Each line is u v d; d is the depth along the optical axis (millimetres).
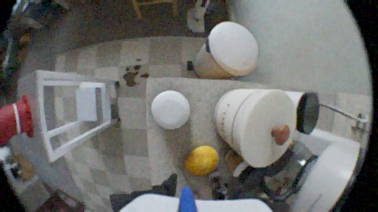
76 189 1197
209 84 256
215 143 267
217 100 259
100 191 1213
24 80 213
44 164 1128
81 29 1037
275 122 138
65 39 1024
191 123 260
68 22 999
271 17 511
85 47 1064
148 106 253
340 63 137
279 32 484
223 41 543
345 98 127
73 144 458
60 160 1146
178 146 263
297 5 270
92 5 1011
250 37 552
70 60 1062
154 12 1084
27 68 955
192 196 62
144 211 51
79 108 808
